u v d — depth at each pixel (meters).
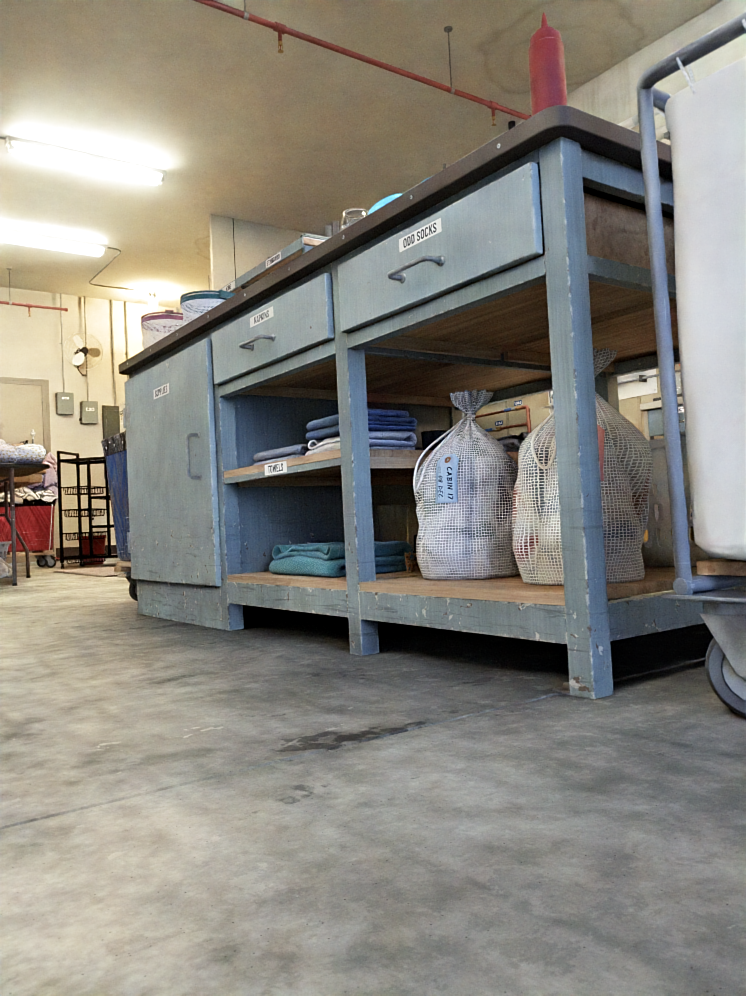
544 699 1.164
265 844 0.679
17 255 8.476
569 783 0.796
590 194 1.403
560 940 0.503
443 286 1.377
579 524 1.164
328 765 0.895
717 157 0.977
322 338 1.700
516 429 6.224
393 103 5.775
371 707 1.167
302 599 1.820
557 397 1.193
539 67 1.249
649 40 5.155
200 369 2.216
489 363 1.903
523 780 0.811
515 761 0.876
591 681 1.151
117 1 4.528
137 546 2.663
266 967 0.489
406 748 0.947
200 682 1.426
